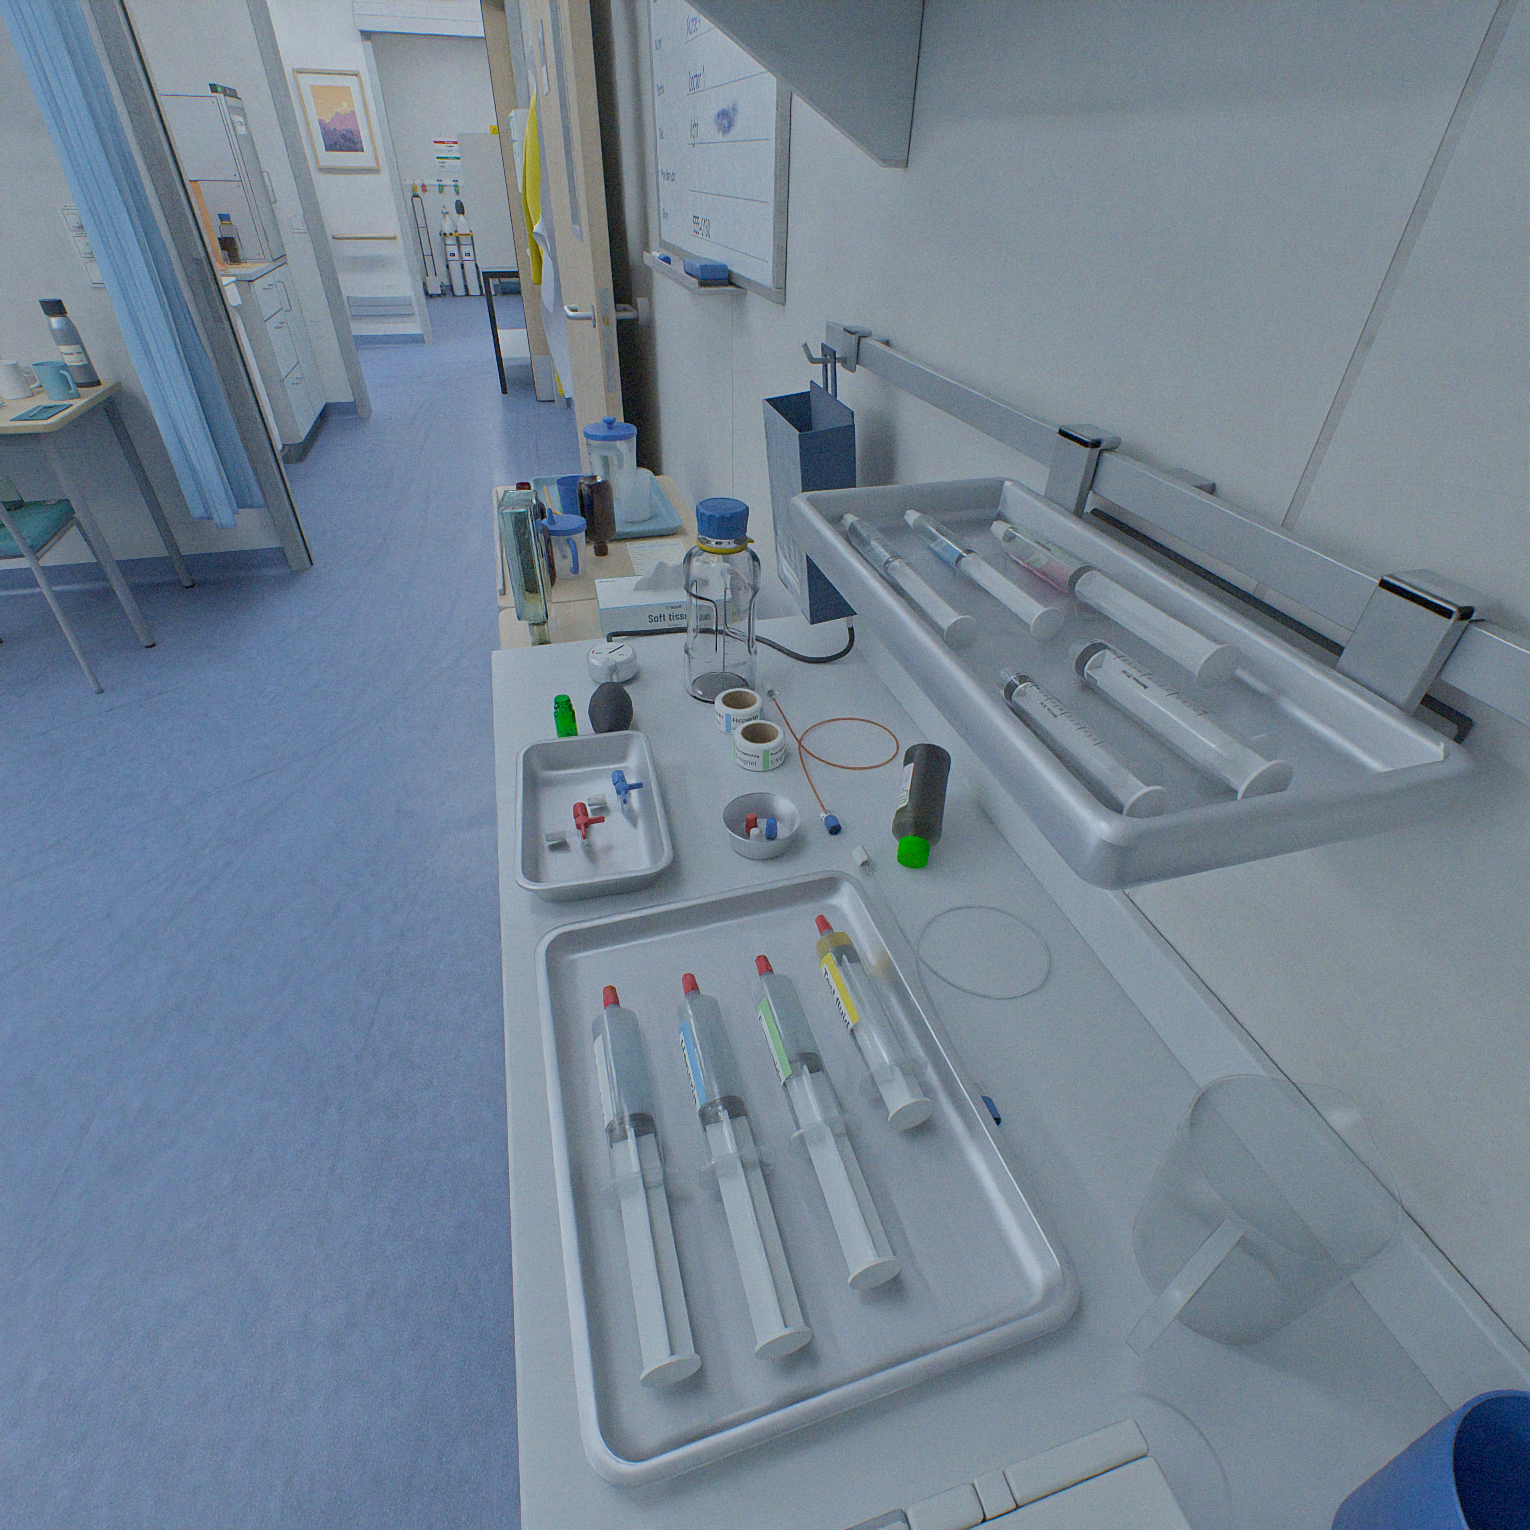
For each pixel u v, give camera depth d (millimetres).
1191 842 272
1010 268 620
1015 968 616
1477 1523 356
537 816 737
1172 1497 299
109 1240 1258
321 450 4631
